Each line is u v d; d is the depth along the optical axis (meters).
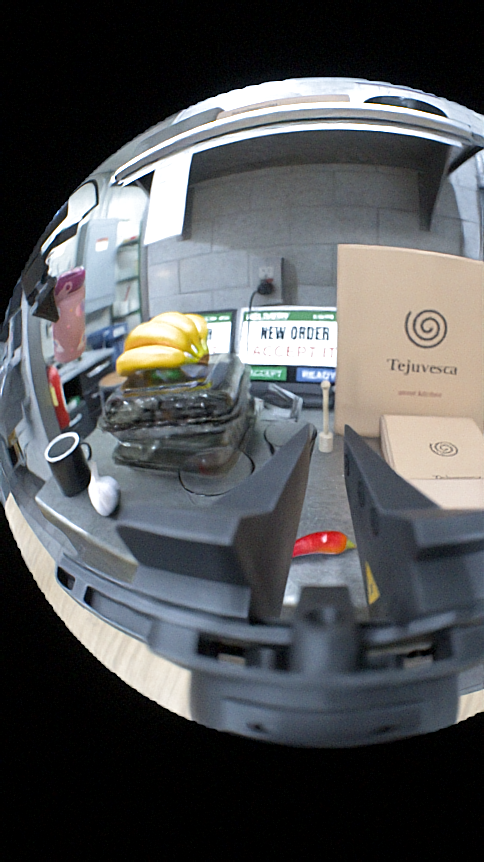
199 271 0.687
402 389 0.468
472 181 0.503
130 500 0.349
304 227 0.623
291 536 0.096
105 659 0.126
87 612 0.197
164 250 0.658
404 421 0.459
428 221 0.567
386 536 0.067
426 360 0.442
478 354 0.431
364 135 0.372
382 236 0.617
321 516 0.354
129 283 2.528
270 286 0.654
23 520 0.269
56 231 0.688
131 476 0.395
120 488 0.335
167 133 0.267
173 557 0.051
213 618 0.050
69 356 0.331
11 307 0.552
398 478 0.086
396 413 0.489
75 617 0.168
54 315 0.264
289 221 0.620
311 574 0.279
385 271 0.390
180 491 0.379
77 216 1.217
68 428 1.415
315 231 0.626
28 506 1.143
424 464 0.362
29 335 0.810
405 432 0.431
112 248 1.908
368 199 0.576
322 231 0.625
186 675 0.179
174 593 0.051
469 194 0.526
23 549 0.192
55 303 0.249
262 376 0.637
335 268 0.665
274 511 0.074
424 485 0.295
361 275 0.397
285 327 0.628
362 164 0.527
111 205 1.685
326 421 0.456
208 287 0.706
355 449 0.104
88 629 0.166
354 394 0.480
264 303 0.691
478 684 0.581
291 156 0.510
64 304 0.274
